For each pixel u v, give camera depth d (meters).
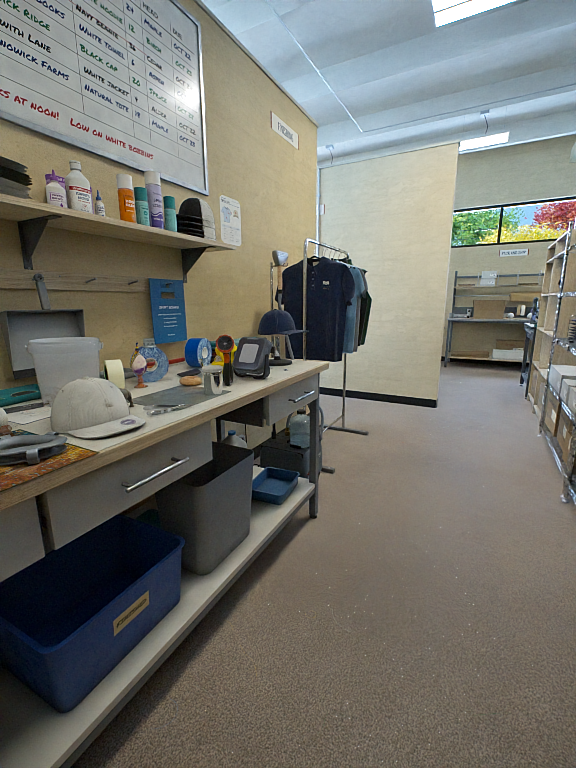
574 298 3.141
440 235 3.824
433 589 1.556
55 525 0.742
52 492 0.730
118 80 1.555
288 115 2.814
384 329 4.287
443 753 0.992
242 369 1.499
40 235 1.252
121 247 1.652
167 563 1.136
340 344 2.575
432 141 6.131
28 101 1.270
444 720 1.070
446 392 4.892
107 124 1.530
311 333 2.628
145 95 1.678
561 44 3.890
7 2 1.191
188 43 1.871
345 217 4.254
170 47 1.775
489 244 6.718
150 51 1.679
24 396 1.173
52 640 1.087
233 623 1.398
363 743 1.016
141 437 0.871
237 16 3.295
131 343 1.748
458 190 6.728
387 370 4.363
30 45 1.259
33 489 0.664
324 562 1.721
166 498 1.319
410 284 4.056
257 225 2.586
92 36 1.442
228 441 2.072
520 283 6.298
